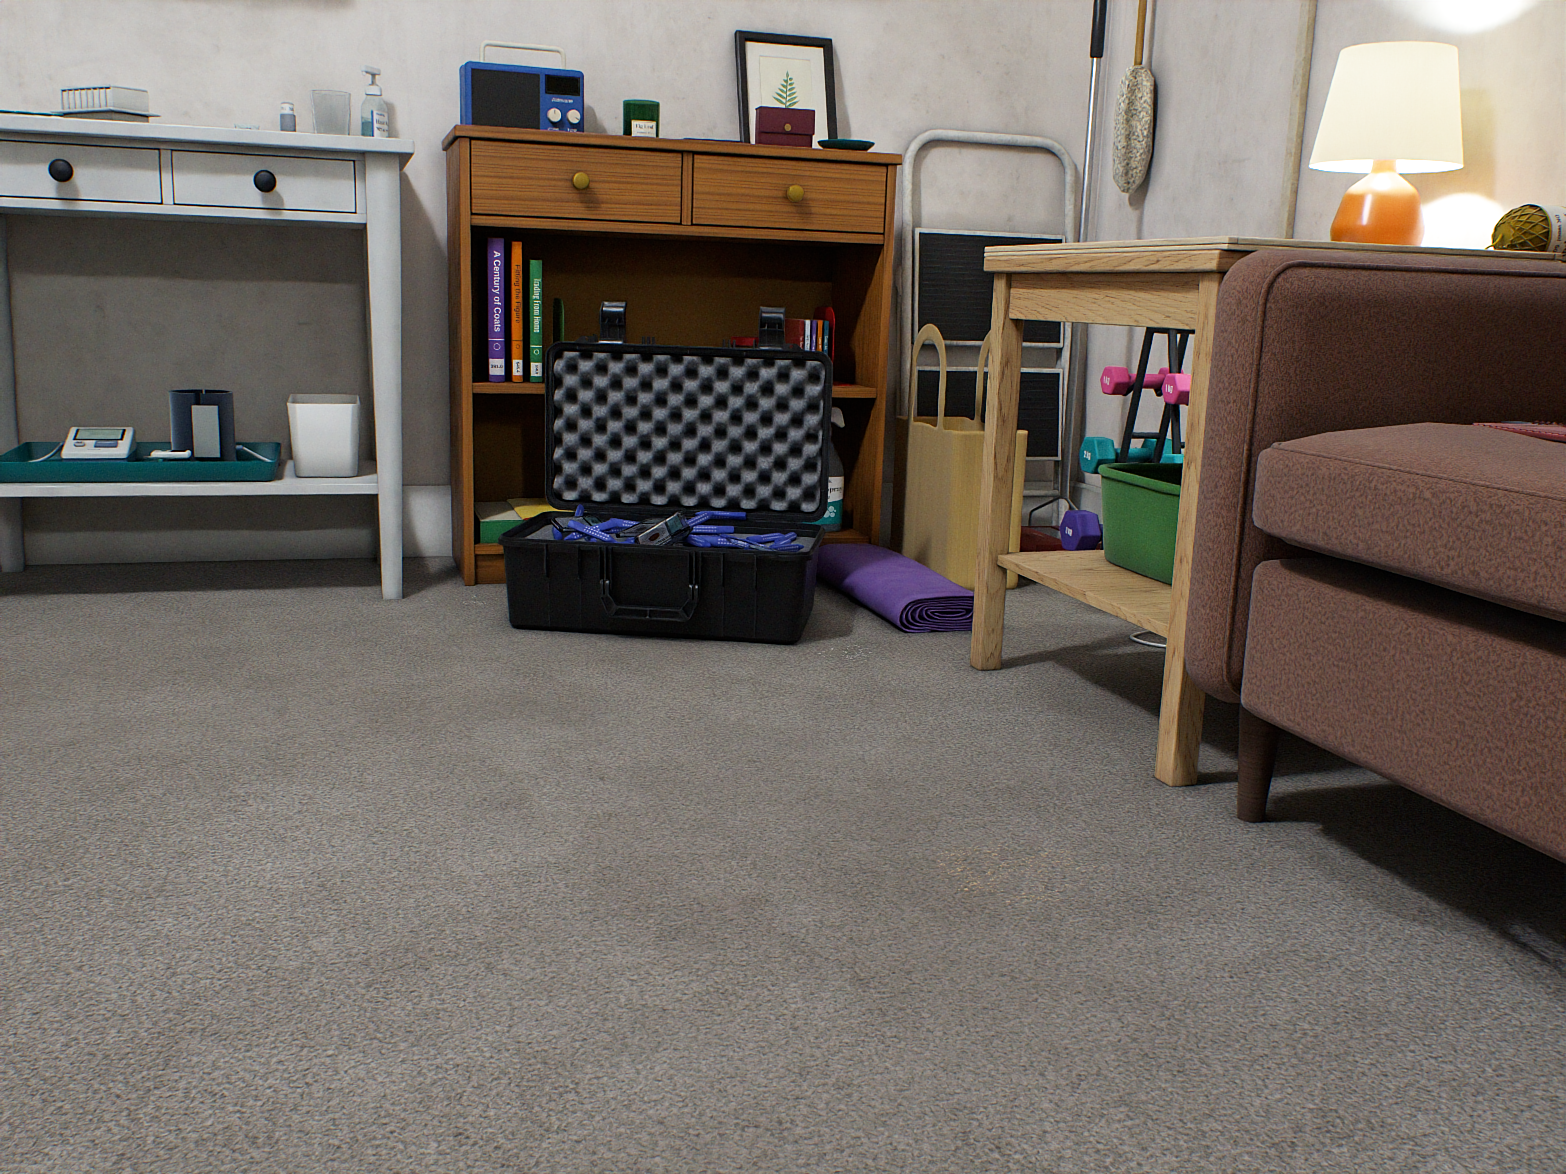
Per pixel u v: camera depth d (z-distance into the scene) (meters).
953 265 3.031
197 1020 1.060
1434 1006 1.147
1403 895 1.364
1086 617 2.520
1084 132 3.113
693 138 2.718
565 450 2.523
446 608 2.419
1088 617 2.521
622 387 2.496
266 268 2.686
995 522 2.087
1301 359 1.413
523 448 2.873
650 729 1.795
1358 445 1.285
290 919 1.231
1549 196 1.986
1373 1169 0.926
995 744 1.783
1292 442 1.365
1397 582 1.324
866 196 2.670
